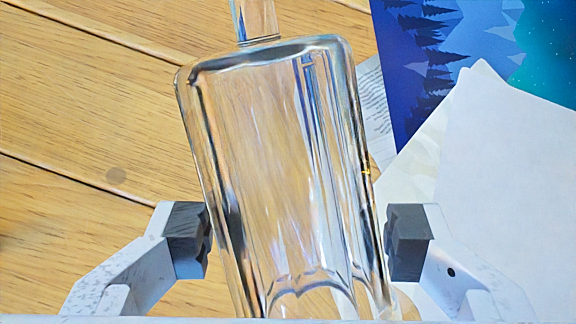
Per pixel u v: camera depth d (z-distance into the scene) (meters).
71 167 0.290
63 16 0.322
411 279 0.123
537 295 0.307
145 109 0.310
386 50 0.353
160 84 0.317
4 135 0.290
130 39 0.324
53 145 0.292
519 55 0.371
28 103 0.299
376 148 0.325
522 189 0.331
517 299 0.096
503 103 0.350
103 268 0.105
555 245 0.320
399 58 0.353
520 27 0.381
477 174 0.329
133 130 0.304
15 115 0.295
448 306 0.114
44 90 0.303
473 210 0.319
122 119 0.305
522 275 0.309
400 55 0.354
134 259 0.107
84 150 0.294
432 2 0.376
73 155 0.292
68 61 0.312
